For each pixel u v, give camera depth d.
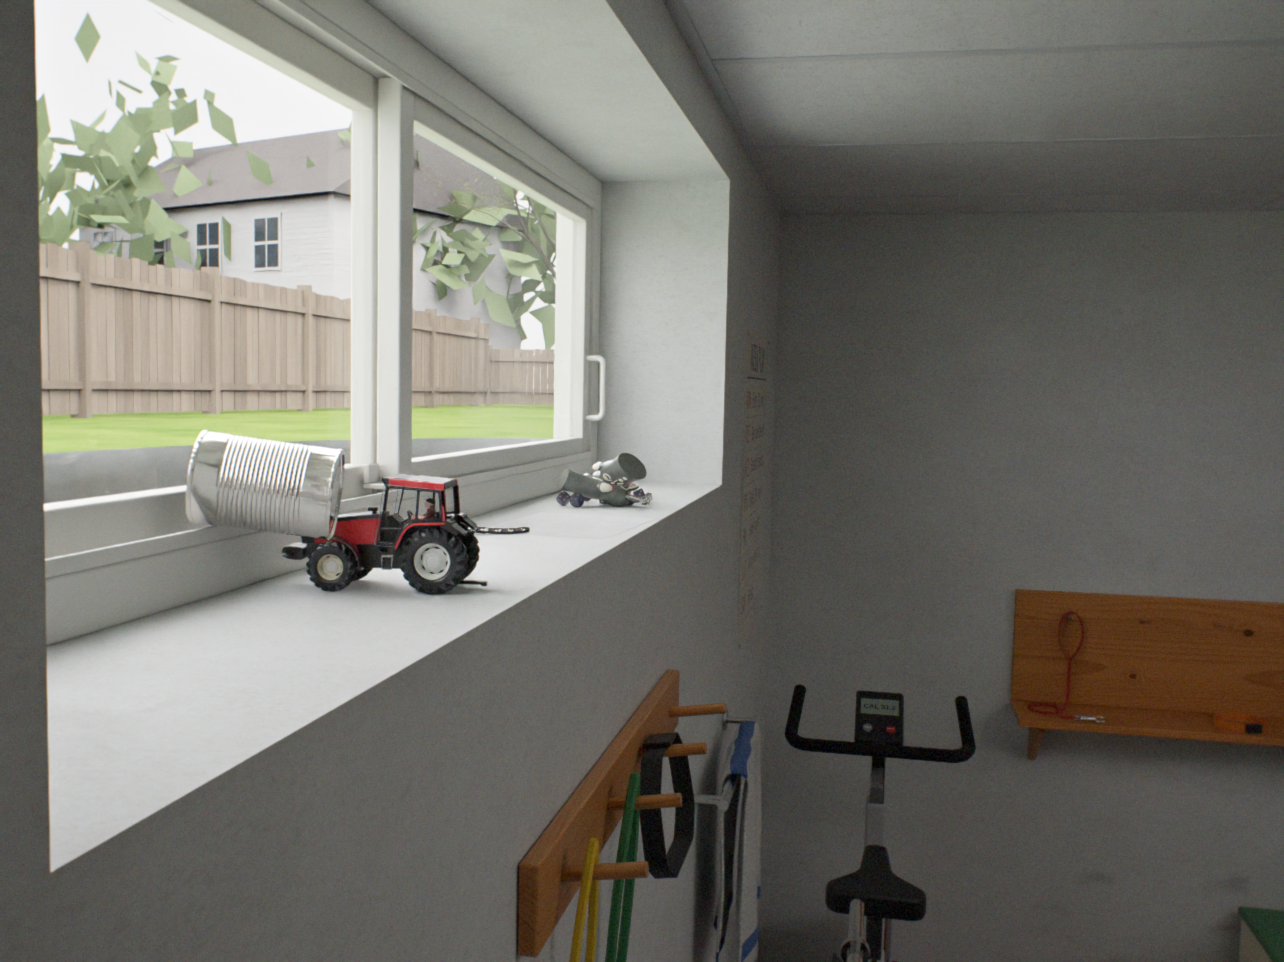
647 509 1.692
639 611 1.439
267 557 1.020
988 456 3.120
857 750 2.729
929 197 2.863
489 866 0.894
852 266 3.157
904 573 3.185
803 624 3.251
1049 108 1.959
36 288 0.393
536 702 1.005
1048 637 3.103
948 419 3.134
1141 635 3.055
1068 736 3.128
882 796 2.763
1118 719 2.963
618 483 1.719
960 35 1.571
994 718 3.164
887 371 3.157
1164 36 1.557
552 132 1.763
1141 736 3.091
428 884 0.769
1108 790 3.117
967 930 3.218
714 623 2.136
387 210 1.295
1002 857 3.185
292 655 0.743
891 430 3.166
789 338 3.204
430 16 1.220
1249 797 3.047
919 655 3.192
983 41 1.596
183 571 0.896
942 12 1.478
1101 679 3.083
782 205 3.017
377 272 1.316
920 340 3.135
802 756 3.277
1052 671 3.107
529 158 1.728
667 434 2.184
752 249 2.539
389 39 1.231
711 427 2.166
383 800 0.692
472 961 0.862
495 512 1.610
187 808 0.492
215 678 0.682
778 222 3.139
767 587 3.199
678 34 1.564
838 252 3.162
